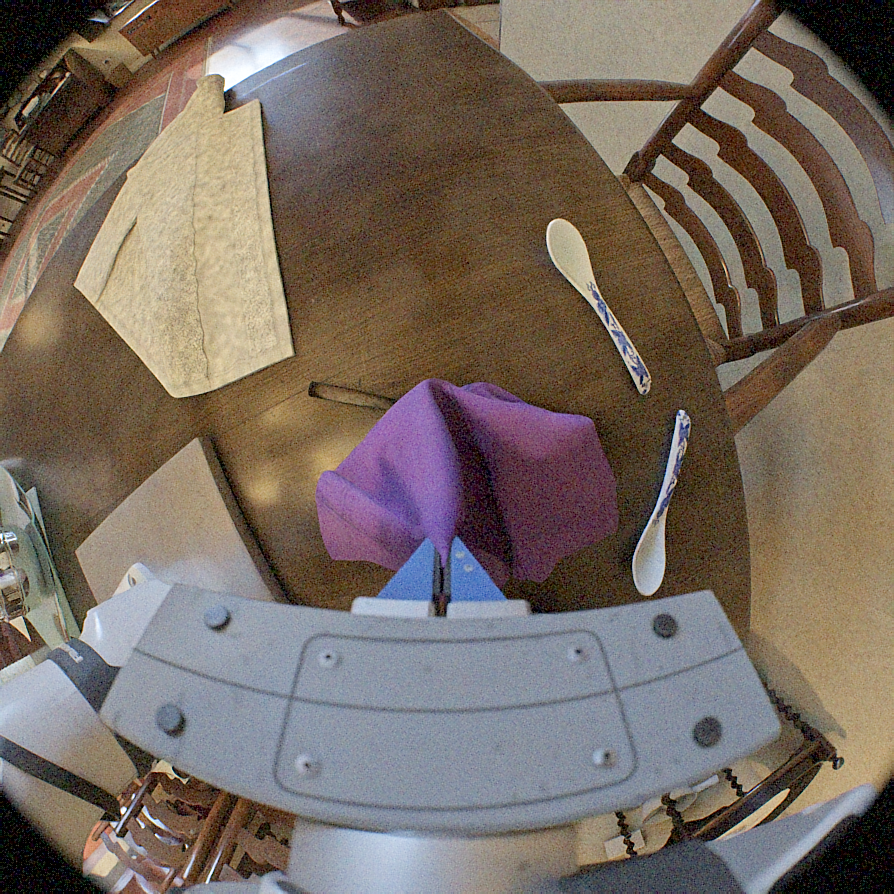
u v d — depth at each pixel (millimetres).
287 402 236
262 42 926
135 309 240
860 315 187
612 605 226
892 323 174
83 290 244
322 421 234
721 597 218
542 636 58
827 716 296
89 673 113
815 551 464
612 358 216
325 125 220
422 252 222
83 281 244
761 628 686
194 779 649
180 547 233
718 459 213
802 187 236
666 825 570
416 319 225
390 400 226
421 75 209
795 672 486
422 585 95
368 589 239
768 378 265
